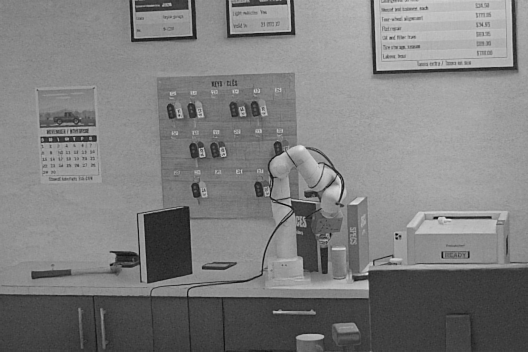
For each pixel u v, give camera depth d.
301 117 5.441
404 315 3.134
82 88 5.663
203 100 5.519
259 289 4.986
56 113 5.708
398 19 5.276
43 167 5.755
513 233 5.284
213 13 5.478
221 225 5.586
